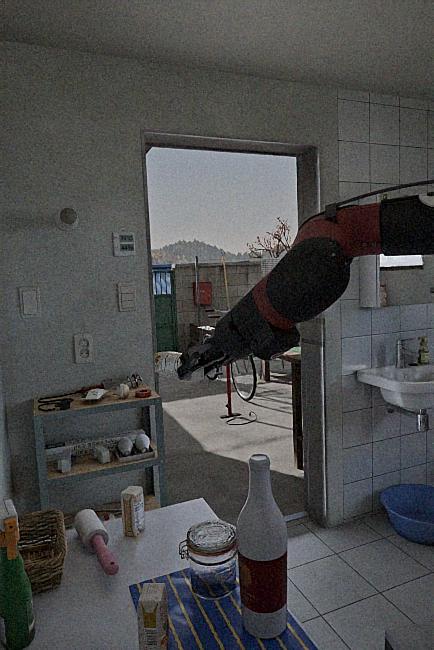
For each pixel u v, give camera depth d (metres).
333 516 2.415
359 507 2.479
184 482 3.016
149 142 2.017
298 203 2.399
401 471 2.578
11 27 1.572
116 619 0.760
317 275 0.572
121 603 0.797
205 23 1.599
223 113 1.998
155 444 2.000
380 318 2.430
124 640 0.715
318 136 2.193
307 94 2.152
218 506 2.683
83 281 1.827
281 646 0.690
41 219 1.749
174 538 0.989
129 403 1.678
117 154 1.839
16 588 0.701
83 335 1.833
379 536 2.312
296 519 2.505
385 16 1.604
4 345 1.735
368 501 2.501
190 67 1.925
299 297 0.589
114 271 1.871
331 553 2.190
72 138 1.769
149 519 1.072
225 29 1.644
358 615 1.789
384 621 1.753
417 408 2.126
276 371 6.312
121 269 1.882
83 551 0.956
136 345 1.932
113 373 1.904
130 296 1.889
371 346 2.422
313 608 1.837
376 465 2.502
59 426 1.837
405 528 2.243
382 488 2.533
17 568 0.712
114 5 1.472
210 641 0.704
